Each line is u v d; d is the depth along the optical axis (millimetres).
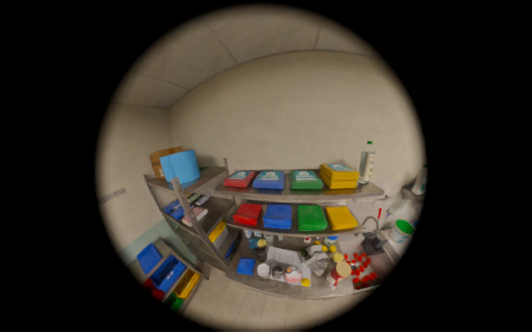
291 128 596
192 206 808
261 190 510
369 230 608
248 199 898
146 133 618
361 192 329
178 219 632
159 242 602
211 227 586
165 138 857
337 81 388
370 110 372
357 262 519
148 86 350
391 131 344
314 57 365
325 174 504
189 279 689
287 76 474
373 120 386
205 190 1051
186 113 777
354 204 619
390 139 365
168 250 553
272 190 498
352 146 503
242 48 350
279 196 448
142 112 523
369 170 349
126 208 405
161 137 804
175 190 373
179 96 690
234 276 505
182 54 263
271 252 715
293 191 462
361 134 454
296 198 428
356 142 484
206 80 601
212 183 970
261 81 528
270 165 725
